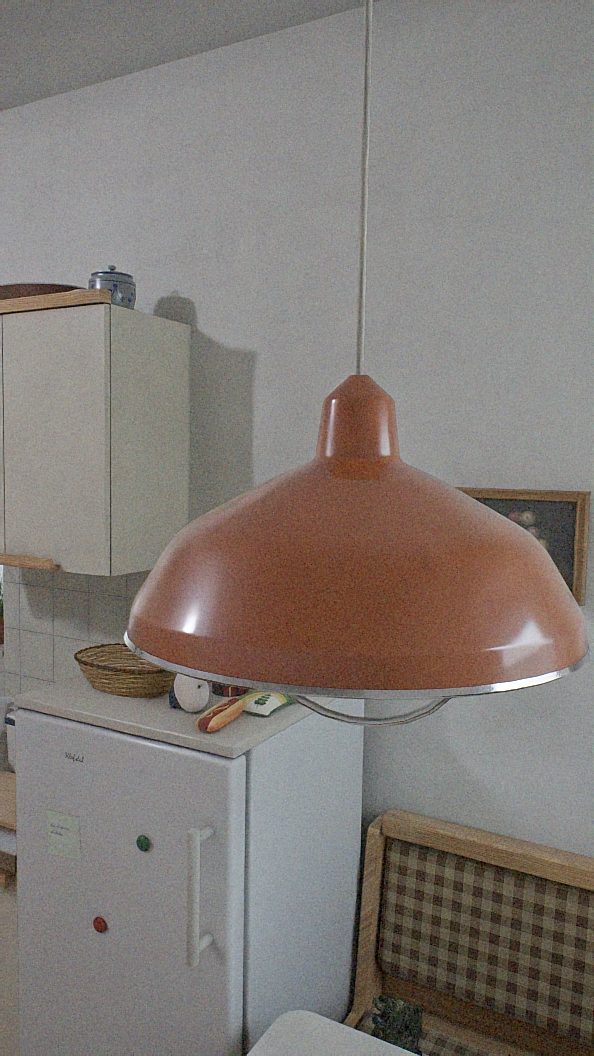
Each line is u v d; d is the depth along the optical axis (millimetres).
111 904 1504
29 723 1583
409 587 497
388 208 1804
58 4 1819
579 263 1610
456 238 1731
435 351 1771
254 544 532
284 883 1535
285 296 1950
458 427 1756
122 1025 1510
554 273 1635
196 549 563
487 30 1671
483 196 1697
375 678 474
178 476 2085
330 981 1754
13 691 2524
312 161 1890
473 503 604
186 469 2114
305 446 1949
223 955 1379
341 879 1777
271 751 1460
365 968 1823
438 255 1753
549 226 1634
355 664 475
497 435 1714
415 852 1821
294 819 1557
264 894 1467
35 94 2273
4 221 2412
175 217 2098
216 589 525
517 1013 1682
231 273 2023
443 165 1735
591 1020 1611
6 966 1727
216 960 1387
